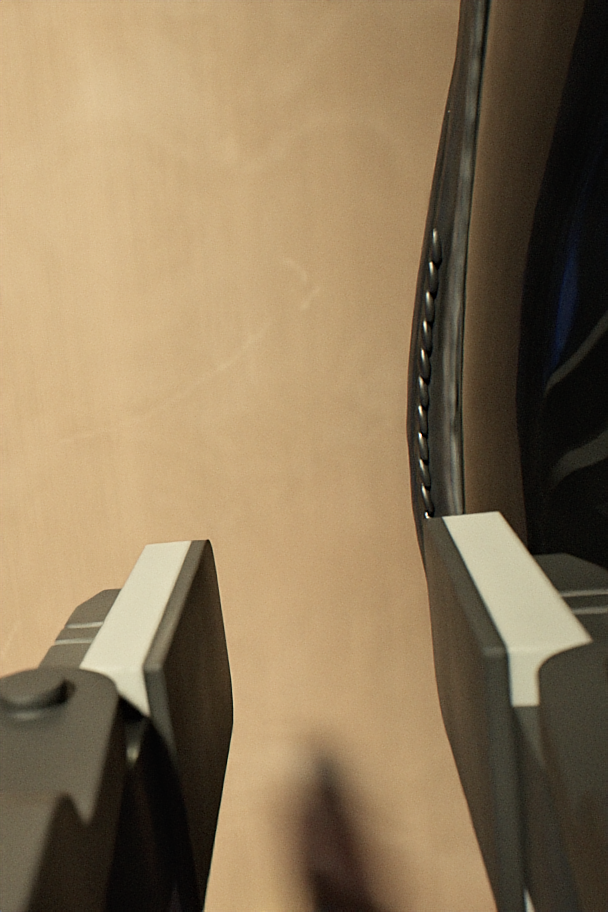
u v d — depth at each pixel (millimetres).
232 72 130
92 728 60
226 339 139
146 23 131
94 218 141
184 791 73
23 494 156
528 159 83
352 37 124
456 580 75
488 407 97
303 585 145
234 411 142
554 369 87
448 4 120
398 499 138
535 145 82
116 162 138
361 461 138
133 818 64
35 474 154
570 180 79
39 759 57
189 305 140
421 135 125
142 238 139
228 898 164
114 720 61
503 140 86
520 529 97
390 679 145
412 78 123
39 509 156
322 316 134
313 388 137
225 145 132
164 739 71
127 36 133
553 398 88
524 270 87
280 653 149
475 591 72
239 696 154
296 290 135
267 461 142
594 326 83
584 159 77
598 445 86
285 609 147
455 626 76
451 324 112
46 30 136
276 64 128
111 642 76
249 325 138
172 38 131
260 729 154
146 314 142
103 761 55
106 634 78
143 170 137
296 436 140
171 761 72
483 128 92
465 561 79
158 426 146
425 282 119
